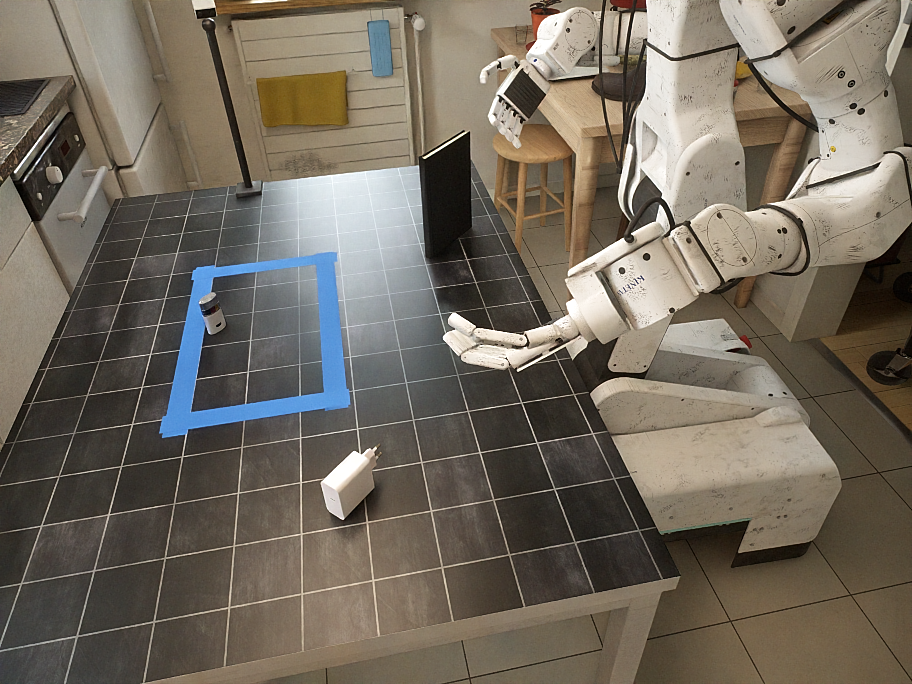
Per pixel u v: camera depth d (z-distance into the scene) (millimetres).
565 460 927
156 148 2257
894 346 2191
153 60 2445
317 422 999
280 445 965
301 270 1327
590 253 2693
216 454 955
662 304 689
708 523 1401
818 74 759
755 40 777
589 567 797
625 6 2329
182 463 944
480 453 941
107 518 874
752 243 715
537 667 1419
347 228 1452
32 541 850
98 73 1816
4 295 1341
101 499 899
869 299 2395
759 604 1513
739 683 1381
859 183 812
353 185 1615
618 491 883
